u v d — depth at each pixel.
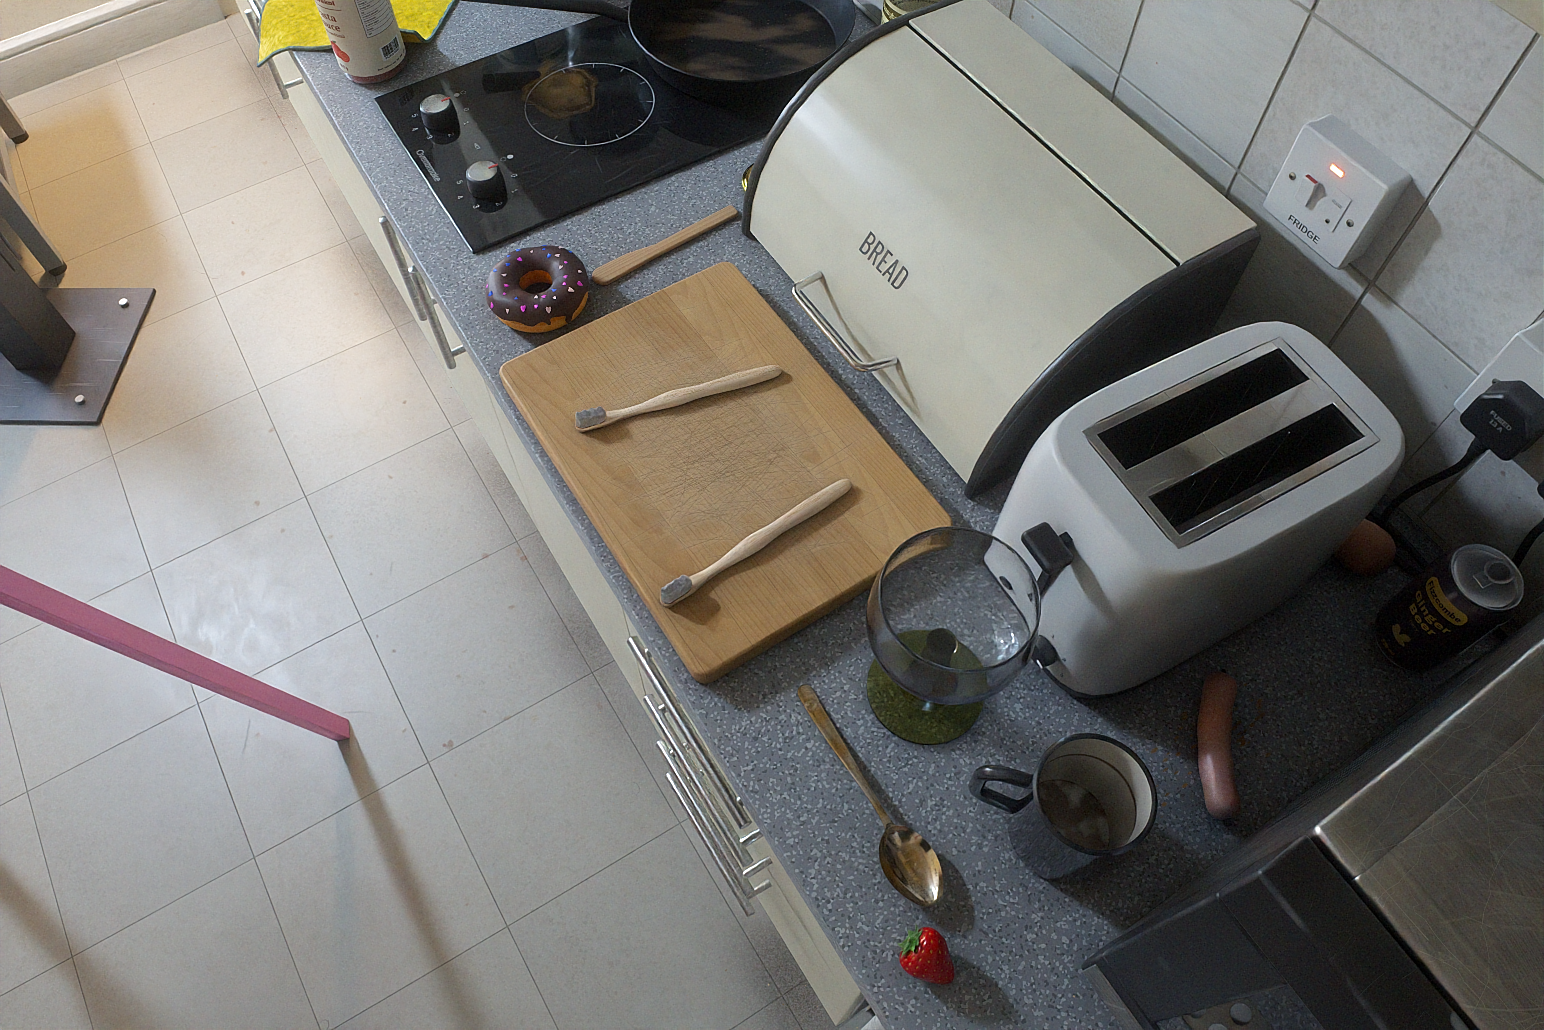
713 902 1.593
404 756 1.705
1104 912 0.722
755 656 0.817
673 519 0.856
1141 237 0.806
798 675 0.812
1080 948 0.710
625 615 1.234
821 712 0.794
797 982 1.535
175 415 2.054
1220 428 0.700
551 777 1.690
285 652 1.796
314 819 1.649
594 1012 1.511
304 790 1.673
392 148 1.118
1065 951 0.709
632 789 1.682
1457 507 0.846
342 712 1.742
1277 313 0.921
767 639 0.804
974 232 0.844
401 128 1.127
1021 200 0.837
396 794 1.672
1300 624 0.837
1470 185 0.709
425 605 1.845
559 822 1.653
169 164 2.434
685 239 1.042
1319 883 0.435
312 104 1.805
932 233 0.864
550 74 1.175
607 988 1.528
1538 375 0.695
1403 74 0.714
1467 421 0.734
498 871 1.613
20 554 1.889
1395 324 0.818
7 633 1.806
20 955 1.531
